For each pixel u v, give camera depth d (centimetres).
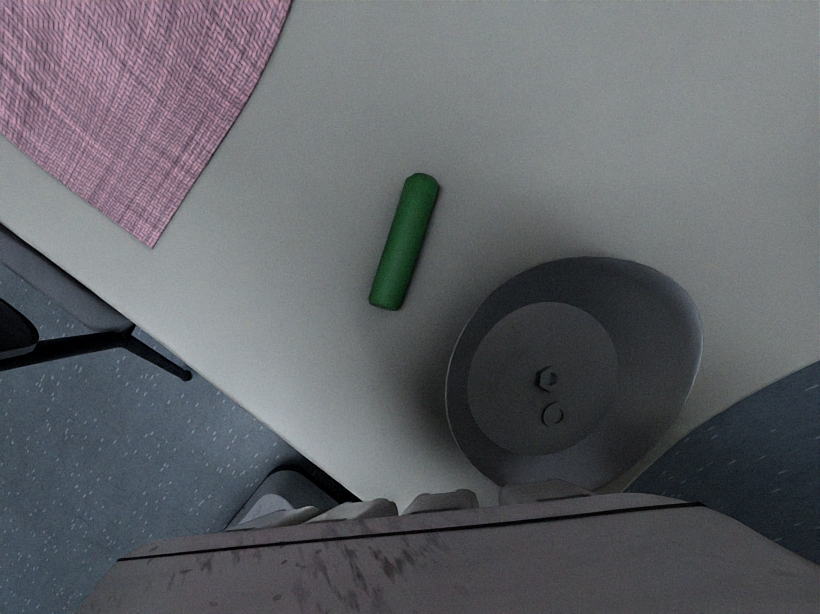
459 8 22.4
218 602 5.7
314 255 26.0
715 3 22.3
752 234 23.9
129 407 105.9
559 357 25.7
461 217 24.5
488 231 24.6
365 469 29.3
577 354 25.6
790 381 90.9
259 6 22.8
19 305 101.5
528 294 24.2
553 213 24.0
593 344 25.3
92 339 50.9
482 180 23.9
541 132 23.1
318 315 26.9
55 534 117.8
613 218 23.8
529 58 22.6
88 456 110.5
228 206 25.7
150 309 27.8
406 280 24.4
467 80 22.8
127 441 108.4
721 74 22.7
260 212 25.6
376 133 23.8
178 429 106.2
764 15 22.4
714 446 94.8
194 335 28.0
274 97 23.8
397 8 22.5
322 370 27.8
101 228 26.7
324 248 25.8
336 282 26.3
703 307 24.7
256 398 28.7
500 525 5.2
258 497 86.0
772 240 24.0
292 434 29.1
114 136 24.9
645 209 23.7
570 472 26.3
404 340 26.8
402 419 28.1
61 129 25.1
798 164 23.4
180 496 111.1
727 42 22.5
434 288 25.8
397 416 28.1
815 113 23.0
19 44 24.5
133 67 23.9
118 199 25.9
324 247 25.8
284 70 23.4
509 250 24.8
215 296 27.2
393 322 26.6
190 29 23.3
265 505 80.5
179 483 110.1
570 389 26.2
